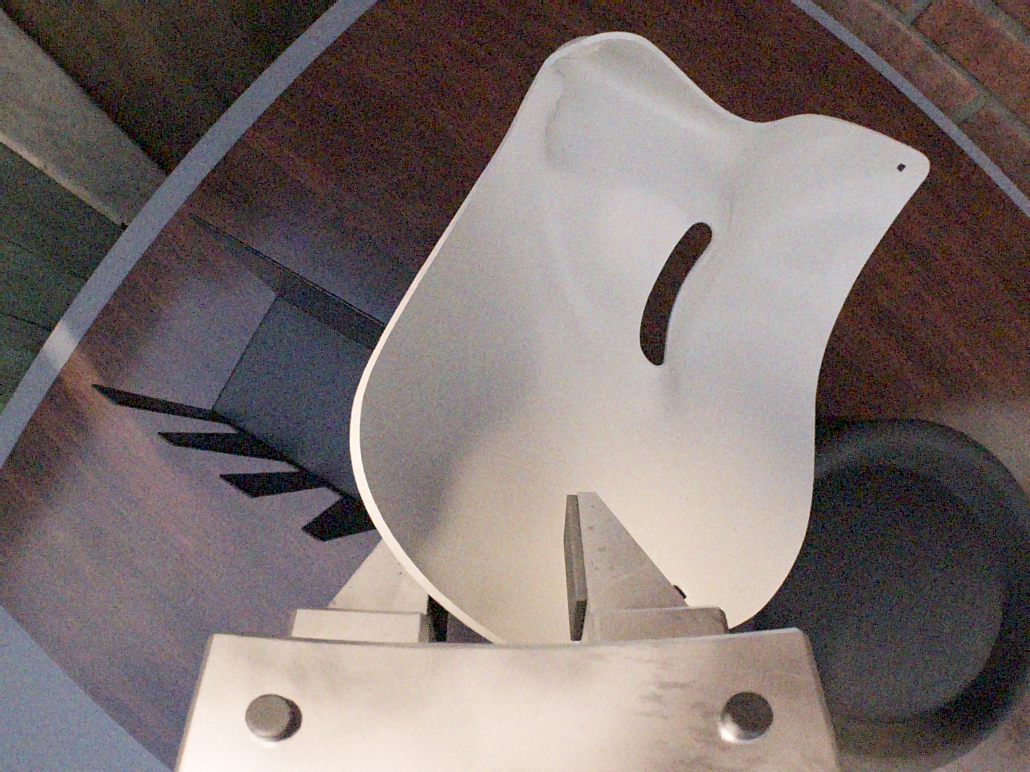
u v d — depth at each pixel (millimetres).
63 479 404
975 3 454
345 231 431
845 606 309
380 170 436
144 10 682
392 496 107
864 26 563
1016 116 514
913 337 443
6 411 408
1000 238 458
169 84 828
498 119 444
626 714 72
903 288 447
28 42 537
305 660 77
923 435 324
